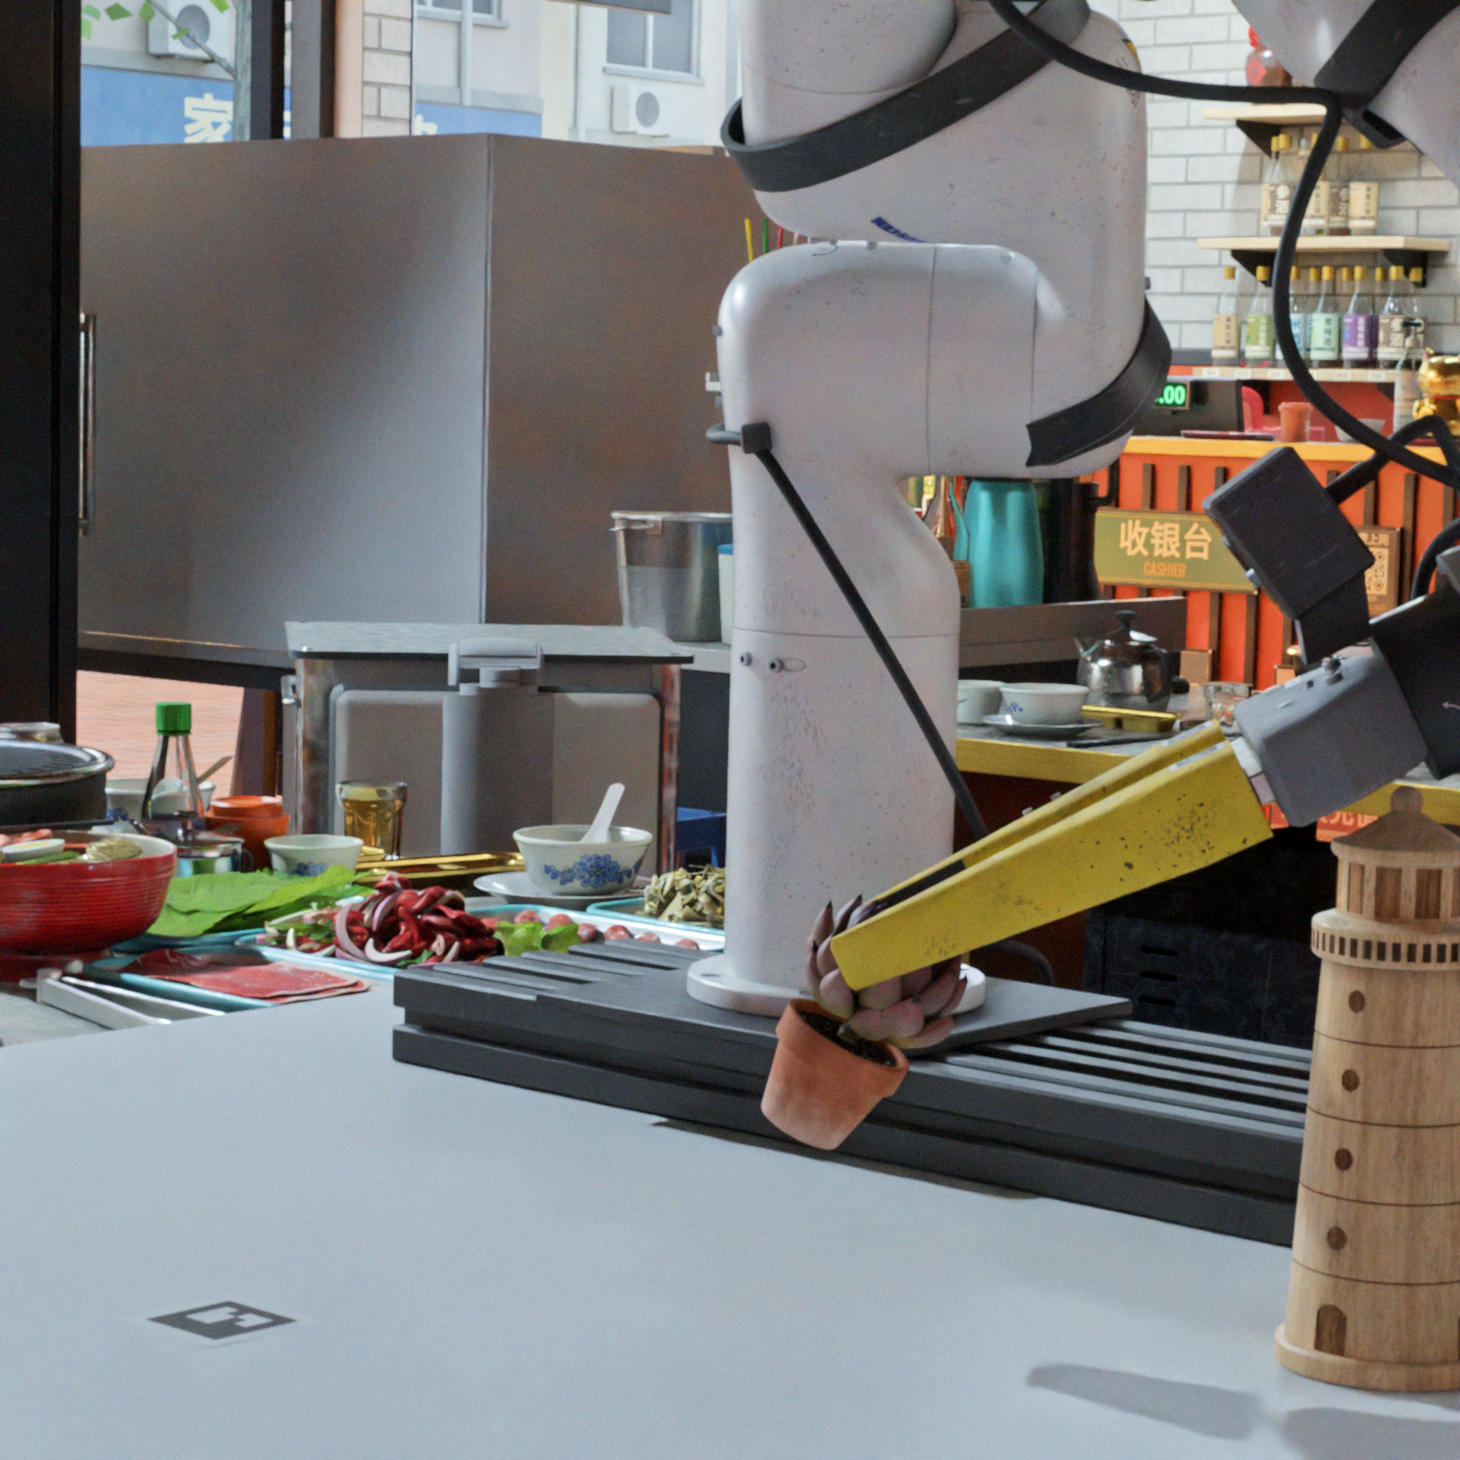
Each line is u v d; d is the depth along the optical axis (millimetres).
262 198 5536
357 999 1744
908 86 1371
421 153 5316
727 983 1477
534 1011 1526
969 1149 1374
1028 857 1103
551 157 5331
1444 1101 1099
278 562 5562
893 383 1440
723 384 1473
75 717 5507
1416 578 1157
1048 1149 1357
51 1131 1426
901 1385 1092
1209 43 9733
